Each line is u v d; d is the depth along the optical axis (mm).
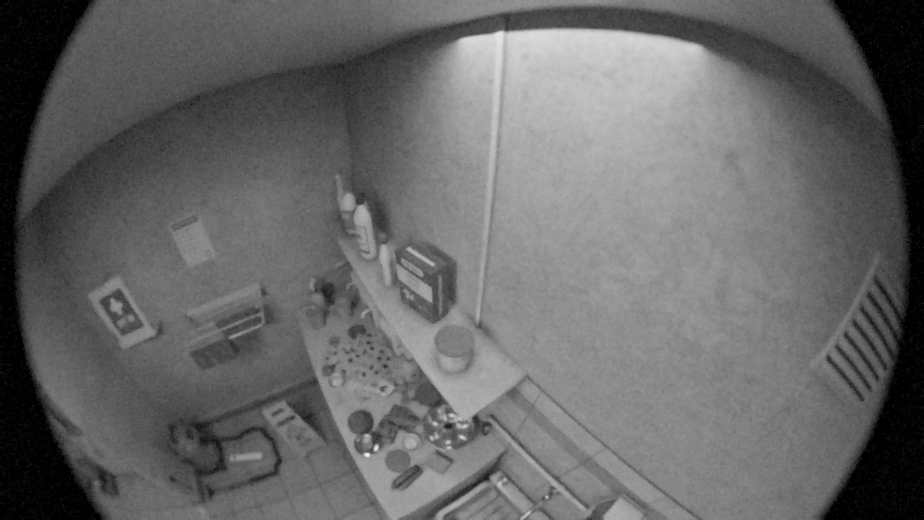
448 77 600
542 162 482
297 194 1398
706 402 311
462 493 1357
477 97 551
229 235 1216
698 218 286
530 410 781
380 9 356
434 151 761
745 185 215
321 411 1889
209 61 357
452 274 915
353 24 435
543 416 728
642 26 238
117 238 675
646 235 363
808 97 90
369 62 923
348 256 1176
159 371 1058
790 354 175
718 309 284
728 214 246
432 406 1186
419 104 741
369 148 1190
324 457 1561
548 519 943
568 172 445
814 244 138
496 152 560
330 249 1701
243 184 1161
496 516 1164
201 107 816
